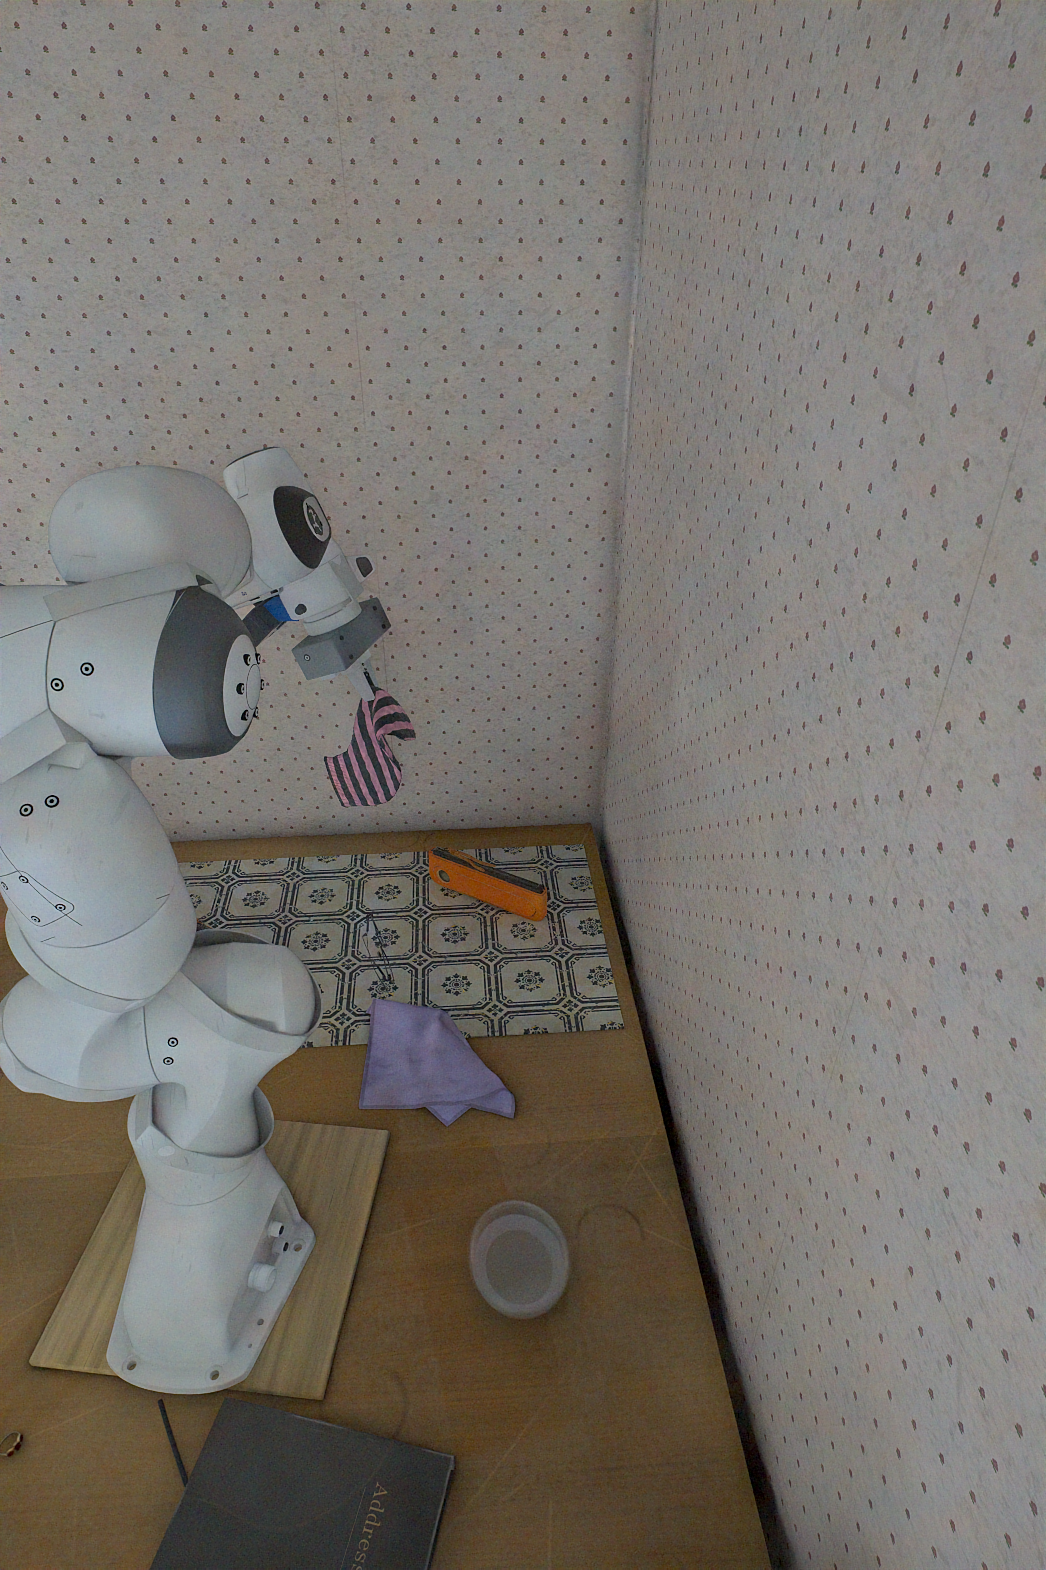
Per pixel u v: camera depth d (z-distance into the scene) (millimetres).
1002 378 413
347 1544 751
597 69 1031
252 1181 892
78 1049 709
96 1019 682
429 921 1392
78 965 630
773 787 733
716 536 859
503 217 1102
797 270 641
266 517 914
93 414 1187
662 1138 1089
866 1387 604
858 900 585
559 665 1441
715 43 801
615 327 1179
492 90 1034
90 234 1079
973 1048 459
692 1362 886
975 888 452
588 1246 980
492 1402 857
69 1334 897
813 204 610
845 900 605
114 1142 1082
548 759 1537
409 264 1122
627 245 1129
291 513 922
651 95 1038
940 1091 493
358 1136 1079
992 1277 451
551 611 1389
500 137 1058
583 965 1318
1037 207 384
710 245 840
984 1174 454
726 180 787
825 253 594
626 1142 1084
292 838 1566
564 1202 1022
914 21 475
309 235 1097
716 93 804
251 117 1030
